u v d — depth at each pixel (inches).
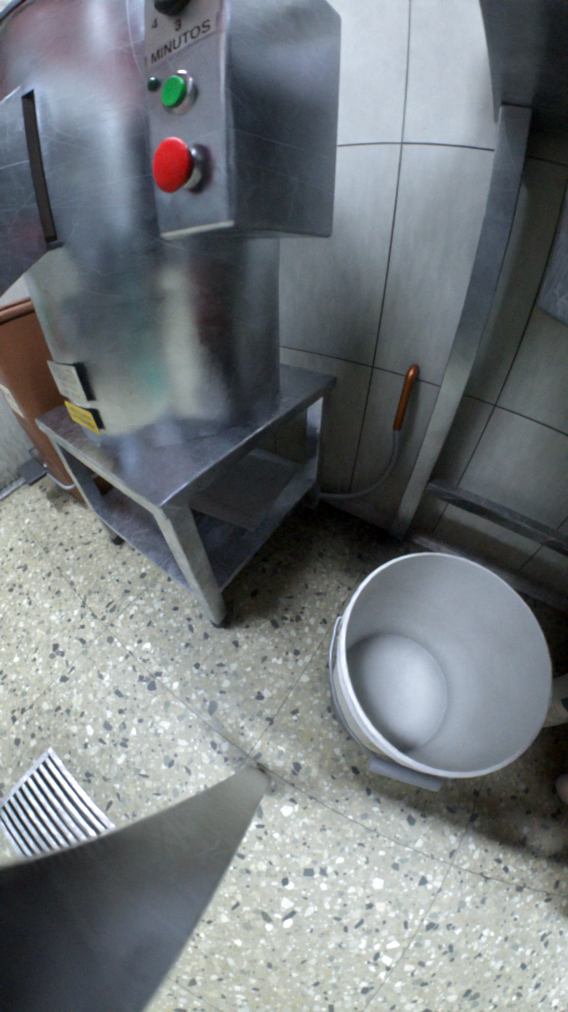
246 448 15.36
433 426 19.21
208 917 8.49
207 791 5.83
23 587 23.90
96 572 25.90
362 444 27.09
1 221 5.34
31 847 9.96
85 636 21.30
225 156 4.78
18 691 17.04
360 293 18.68
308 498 29.92
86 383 12.12
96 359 11.11
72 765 14.16
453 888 9.17
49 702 17.00
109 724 16.71
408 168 11.61
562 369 14.11
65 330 10.25
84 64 2.97
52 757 14.19
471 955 5.41
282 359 26.02
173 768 15.19
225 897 9.55
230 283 11.06
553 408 15.80
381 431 25.11
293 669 20.60
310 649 21.72
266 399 17.18
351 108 10.15
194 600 24.48
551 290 6.27
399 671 20.20
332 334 21.95
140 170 6.40
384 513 30.61
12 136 3.75
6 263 6.28
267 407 17.64
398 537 27.63
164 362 11.81
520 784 13.25
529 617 12.65
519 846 10.18
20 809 10.95
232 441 14.97
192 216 6.28
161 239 8.40
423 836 11.99
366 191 13.72
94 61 3.00
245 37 2.61
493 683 14.19
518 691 11.82
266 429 16.27
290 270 20.09
